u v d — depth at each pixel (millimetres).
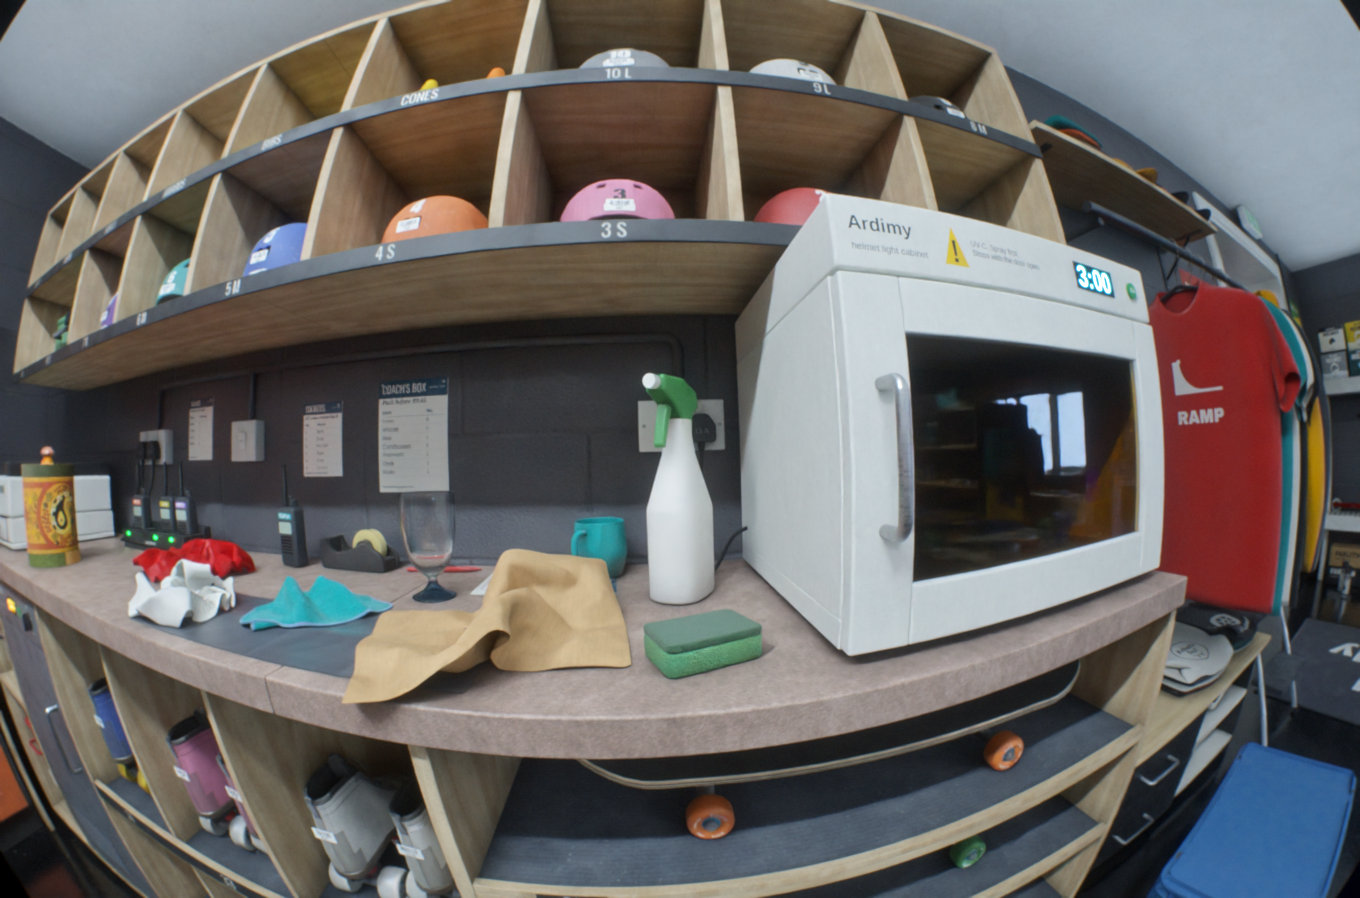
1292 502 392
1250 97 462
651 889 313
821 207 376
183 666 257
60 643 254
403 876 382
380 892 344
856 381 357
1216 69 478
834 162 710
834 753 420
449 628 450
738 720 306
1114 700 438
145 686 323
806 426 457
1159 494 396
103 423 669
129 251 414
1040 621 375
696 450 817
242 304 498
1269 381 400
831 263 369
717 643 377
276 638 350
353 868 331
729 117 515
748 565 769
